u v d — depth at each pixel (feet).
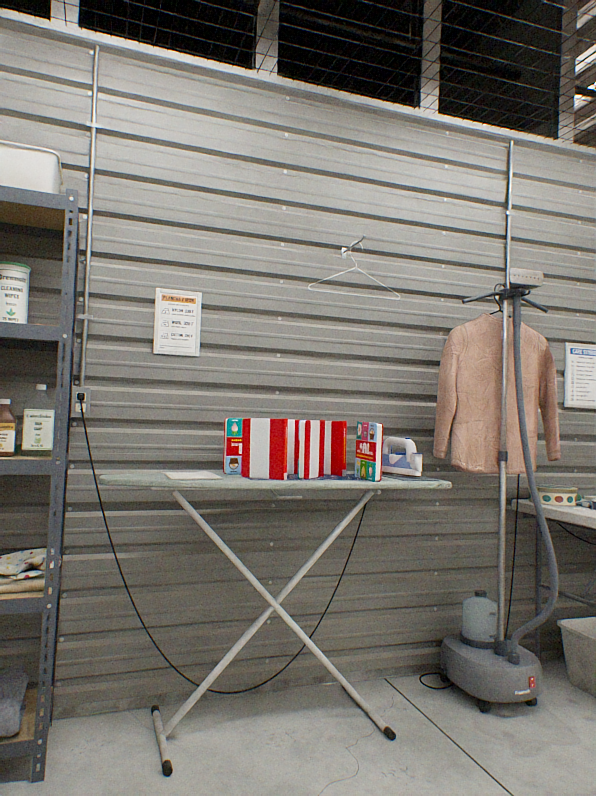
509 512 9.065
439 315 8.767
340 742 6.585
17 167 5.970
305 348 8.070
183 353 7.499
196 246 7.626
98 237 7.237
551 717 7.369
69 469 7.105
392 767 6.155
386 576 8.422
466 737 6.803
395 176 8.606
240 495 7.711
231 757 6.227
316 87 8.235
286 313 8.019
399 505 8.528
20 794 5.564
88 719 6.915
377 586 8.302
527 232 9.340
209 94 7.752
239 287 7.793
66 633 6.983
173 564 7.408
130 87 7.425
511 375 7.952
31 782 5.733
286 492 7.916
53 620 5.832
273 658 7.850
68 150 7.158
